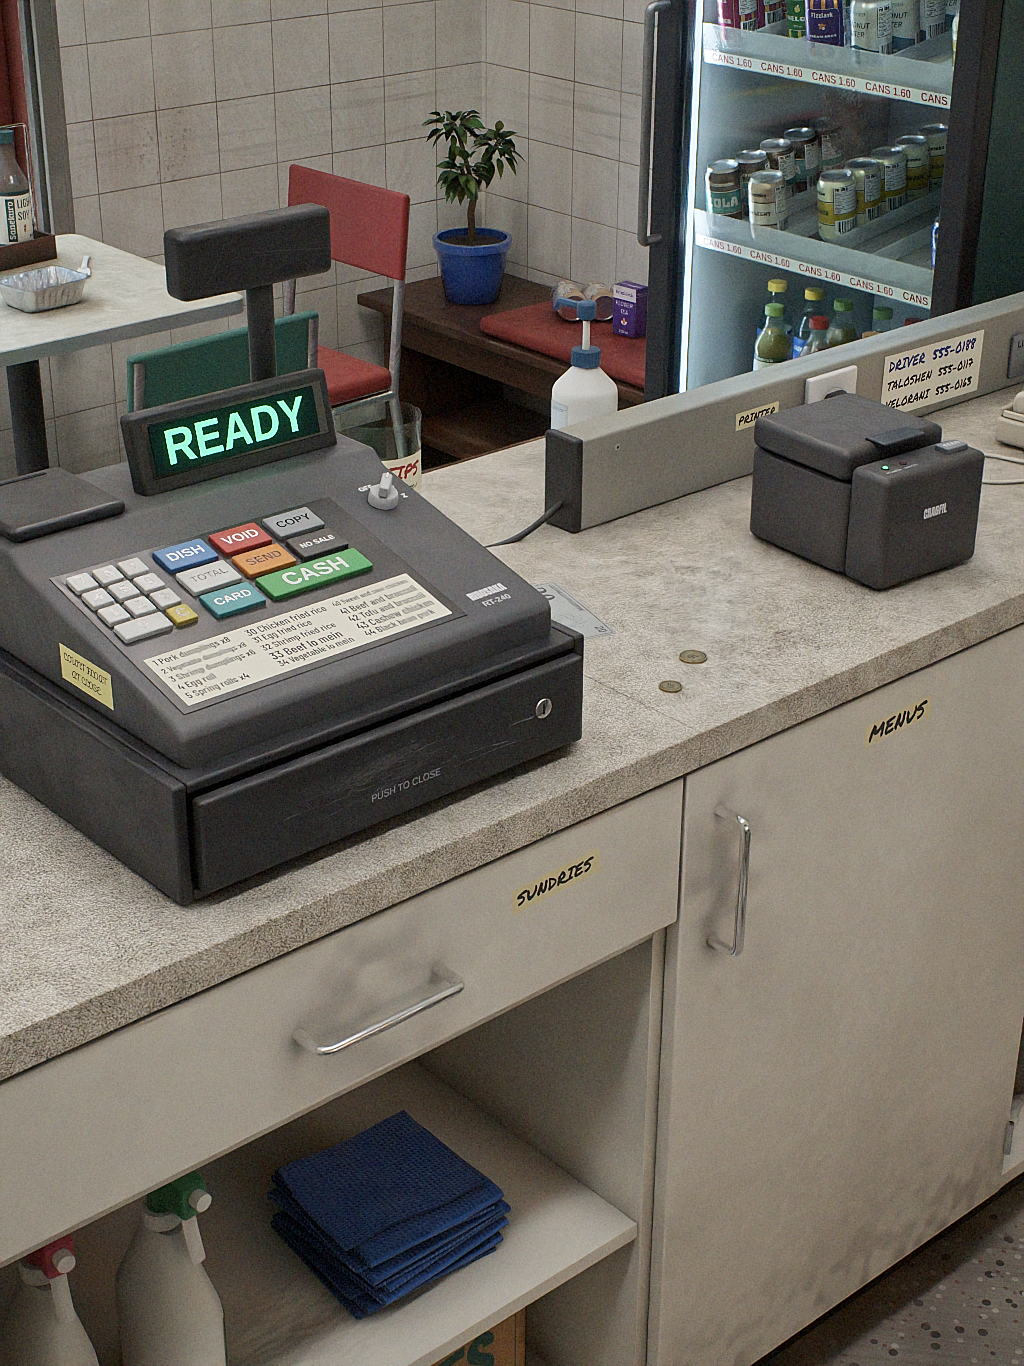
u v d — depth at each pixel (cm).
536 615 174.6
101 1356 191.5
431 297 487.1
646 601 208.3
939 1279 258.4
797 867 201.1
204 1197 171.9
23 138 426.0
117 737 159.7
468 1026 179.4
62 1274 168.2
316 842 162.1
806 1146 220.2
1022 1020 243.1
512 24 482.7
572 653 176.1
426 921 168.3
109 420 459.6
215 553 171.4
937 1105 236.3
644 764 179.6
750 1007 204.0
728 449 235.8
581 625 202.8
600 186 476.2
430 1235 196.0
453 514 228.7
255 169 462.6
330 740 173.1
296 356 340.3
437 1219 197.5
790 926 203.8
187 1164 159.6
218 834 155.1
